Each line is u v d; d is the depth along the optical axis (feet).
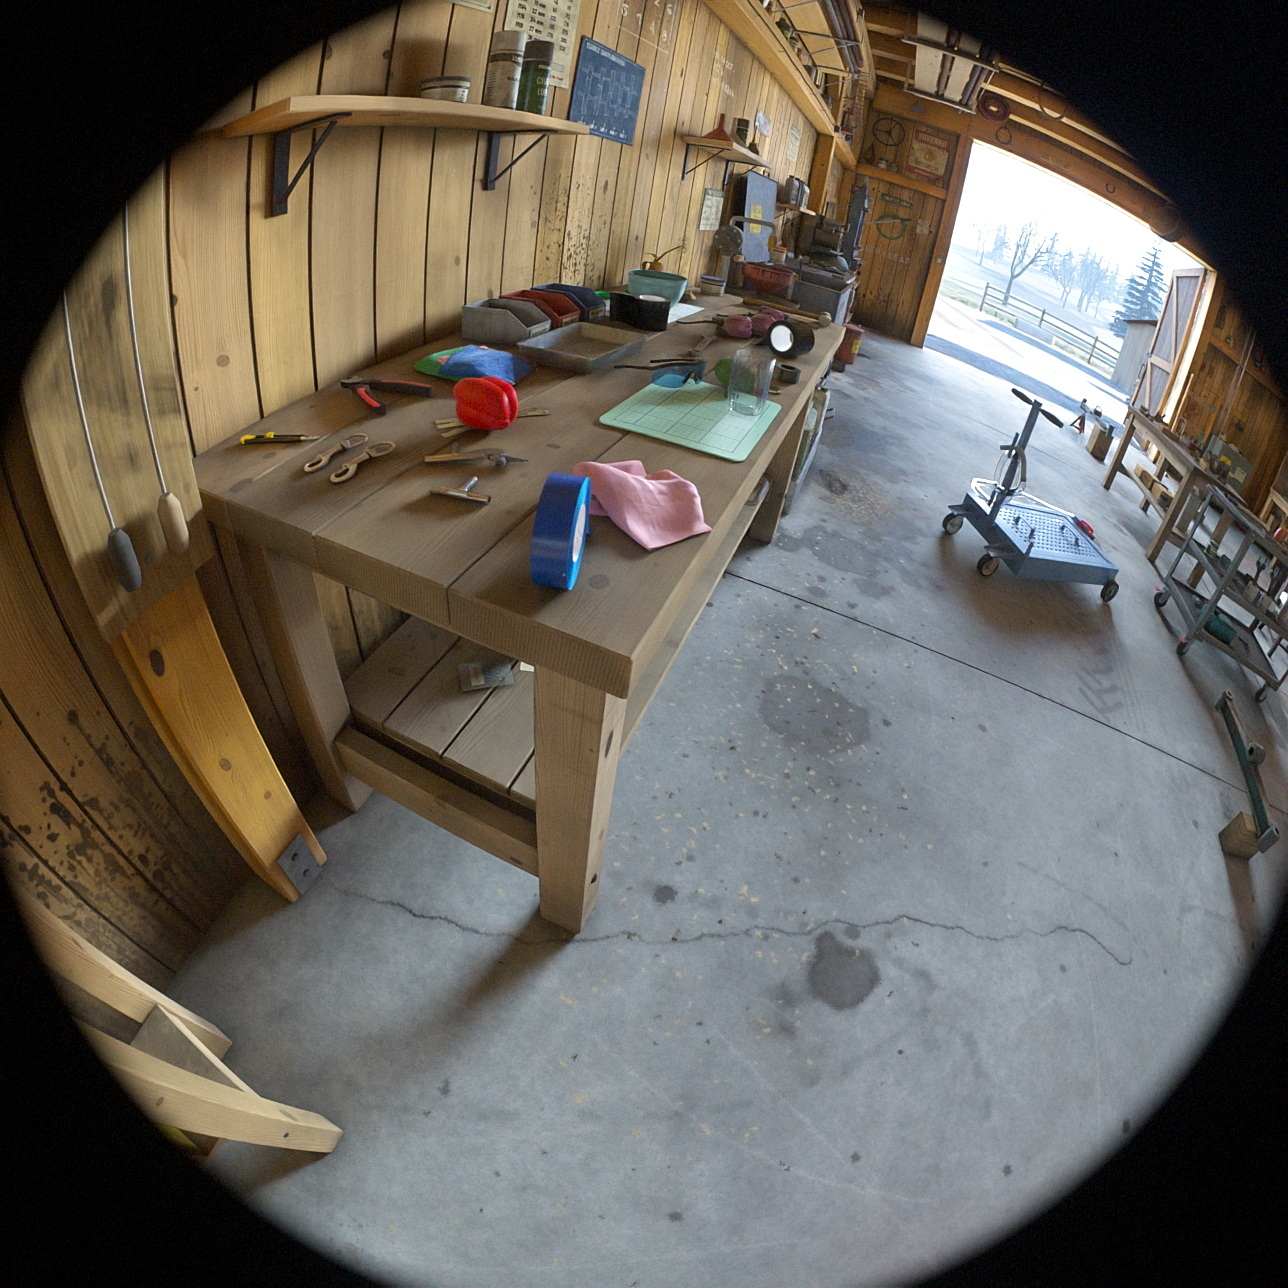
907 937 3.921
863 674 6.010
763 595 6.745
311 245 2.307
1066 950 3.795
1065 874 4.375
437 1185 2.298
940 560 8.040
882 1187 2.478
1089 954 3.747
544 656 1.747
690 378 3.470
